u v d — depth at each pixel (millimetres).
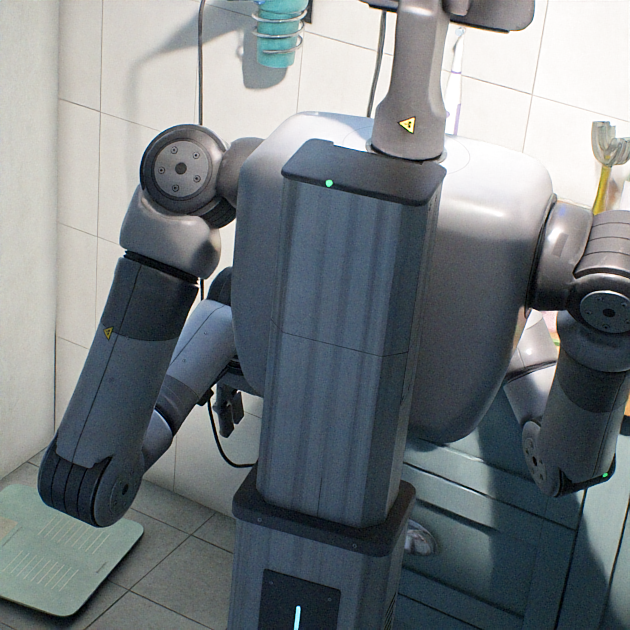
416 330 1385
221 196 1548
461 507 2071
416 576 2160
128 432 1566
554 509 1994
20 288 2851
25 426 3016
